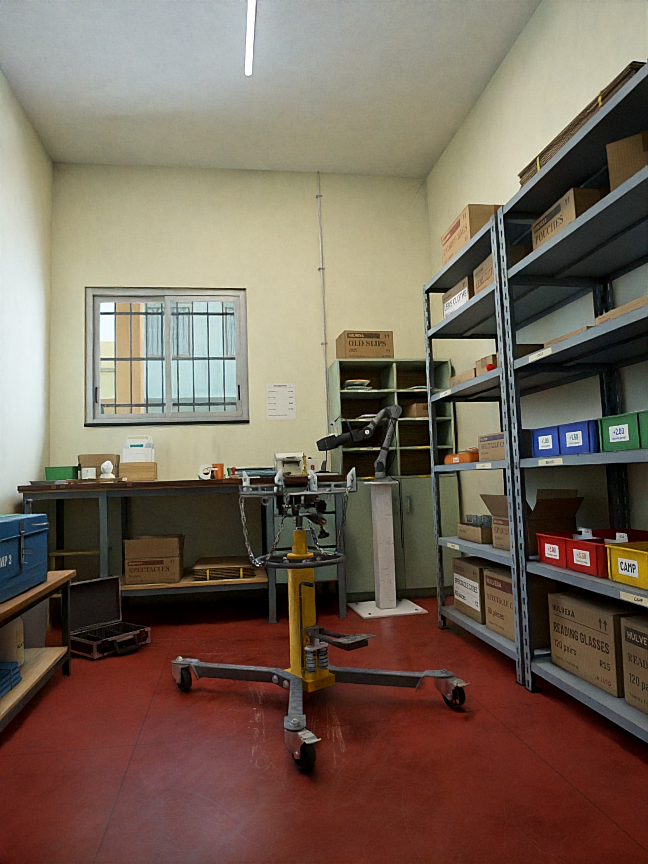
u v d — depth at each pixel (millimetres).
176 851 1249
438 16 2819
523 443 2302
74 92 3275
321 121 3658
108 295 4028
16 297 3267
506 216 2277
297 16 2792
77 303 3939
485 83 3334
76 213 3988
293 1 2699
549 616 2091
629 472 2232
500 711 1941
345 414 4146
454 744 1716
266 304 4142
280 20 2814
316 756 1675
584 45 2418
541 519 2315
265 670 2158
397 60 3125
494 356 2554
